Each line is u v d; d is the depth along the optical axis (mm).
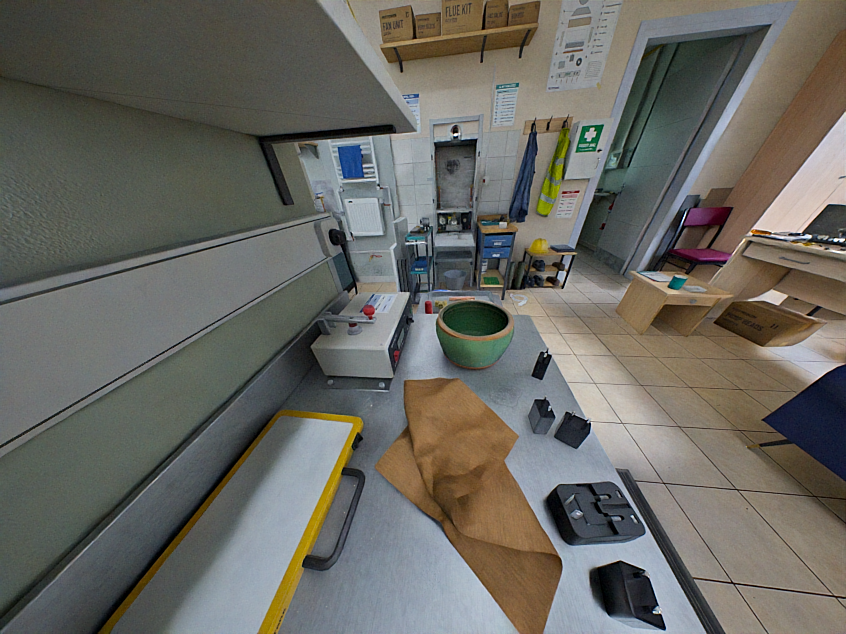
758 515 859
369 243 2812
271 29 130
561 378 431
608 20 1634
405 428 356
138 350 210
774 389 1335
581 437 300
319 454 315
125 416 227
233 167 332
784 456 1027
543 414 316
